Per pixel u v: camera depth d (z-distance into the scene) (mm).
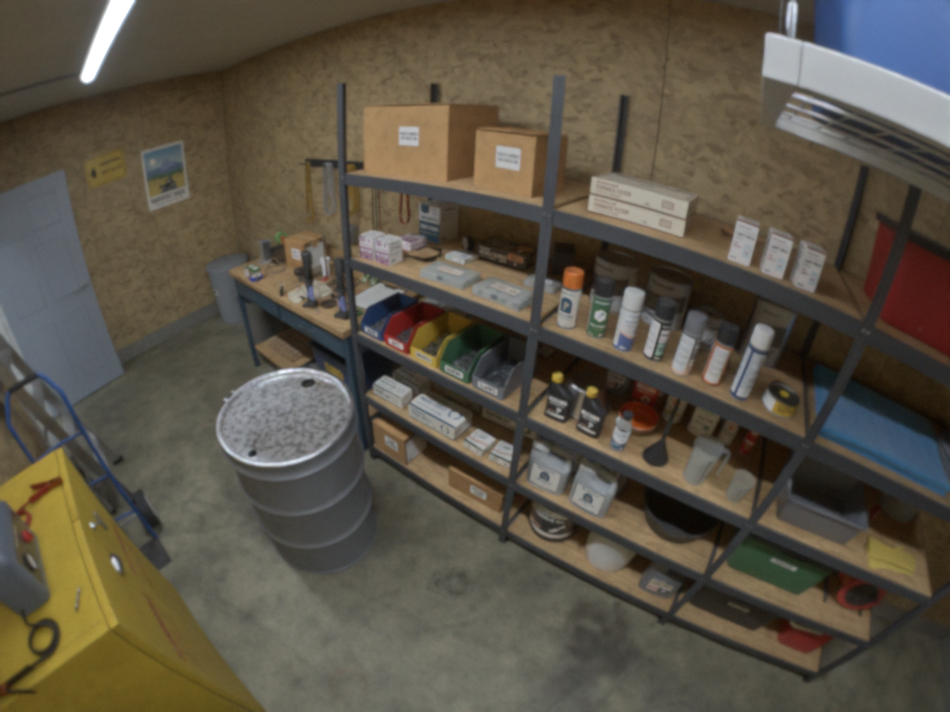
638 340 1393
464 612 1814
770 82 233
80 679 504
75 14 637
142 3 799
